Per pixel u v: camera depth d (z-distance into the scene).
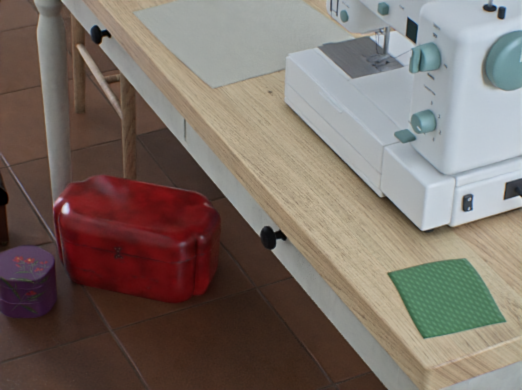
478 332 1.599
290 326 2.775
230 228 3.052
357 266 1.699
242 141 1.935
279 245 1.937
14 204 3.107
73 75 3.385
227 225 3.062
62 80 2.813
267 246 1.898
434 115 1.689
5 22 3.850
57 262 2.931
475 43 1.610
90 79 3.595
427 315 1.621
